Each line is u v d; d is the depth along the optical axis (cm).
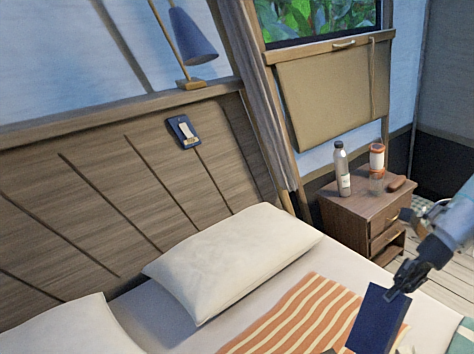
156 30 69.5
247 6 77.5
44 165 61.6
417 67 156.6
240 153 94.9
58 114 60.0
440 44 143.0
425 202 199.3
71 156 64.1
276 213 97.0
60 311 68.4
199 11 73.8
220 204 99.3
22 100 60.1
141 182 77.3
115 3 62.1
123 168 72.6
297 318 82.8
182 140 78.4
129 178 74.7
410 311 85.8
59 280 74.9
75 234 72.3
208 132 83.7
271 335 78.9
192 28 58.2
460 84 150.0
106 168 70.0
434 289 164.7
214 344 76.9
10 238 63.6
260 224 90.3
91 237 75.2
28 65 58.4
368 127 151.6
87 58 63.4
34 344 61.4
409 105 169.9
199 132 81.8
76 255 74.8
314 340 78.2
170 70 75.5
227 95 82.3
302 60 96.3
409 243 190.7
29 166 60.0
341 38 102.8
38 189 62.9
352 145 149.2
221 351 75.3
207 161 87.9
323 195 125.7
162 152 77.4
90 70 64.8
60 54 60.5
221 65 83.8
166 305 84.9
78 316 68.5
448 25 135.3
